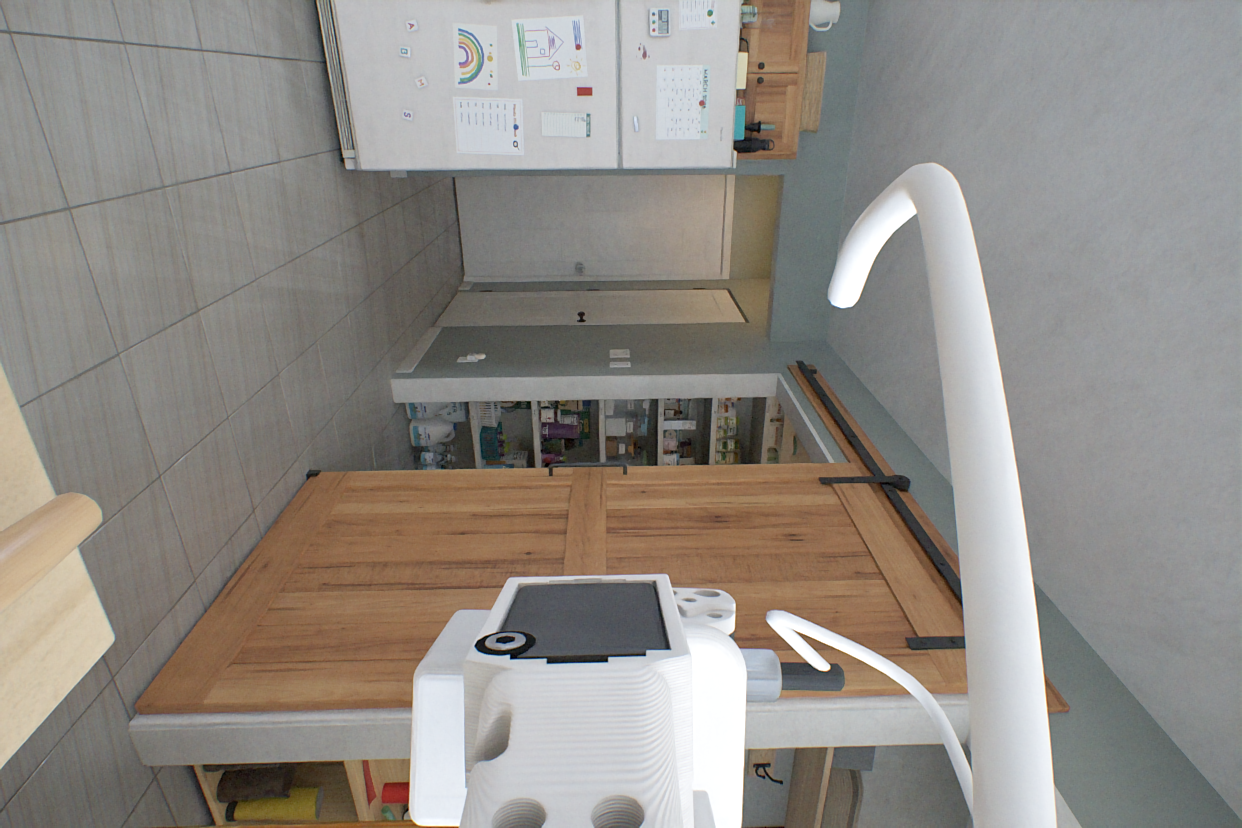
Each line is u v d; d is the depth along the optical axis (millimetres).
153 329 1685
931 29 2639
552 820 67
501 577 2006
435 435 3806
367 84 2661
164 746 1601
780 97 3141
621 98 2713
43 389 1357
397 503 2367
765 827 2428
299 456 2462
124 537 1575
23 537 255
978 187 2319
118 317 1566
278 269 2323
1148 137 1585
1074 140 1838
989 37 2239
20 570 248
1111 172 1704
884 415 3081
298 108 2491
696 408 4149
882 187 3136
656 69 2669
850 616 1853
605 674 83
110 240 1544
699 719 129
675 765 77
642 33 2615
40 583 299
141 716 1595
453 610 1879
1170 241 1527
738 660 129
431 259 4307
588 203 5047
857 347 3486
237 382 2059
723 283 5185
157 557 1688
